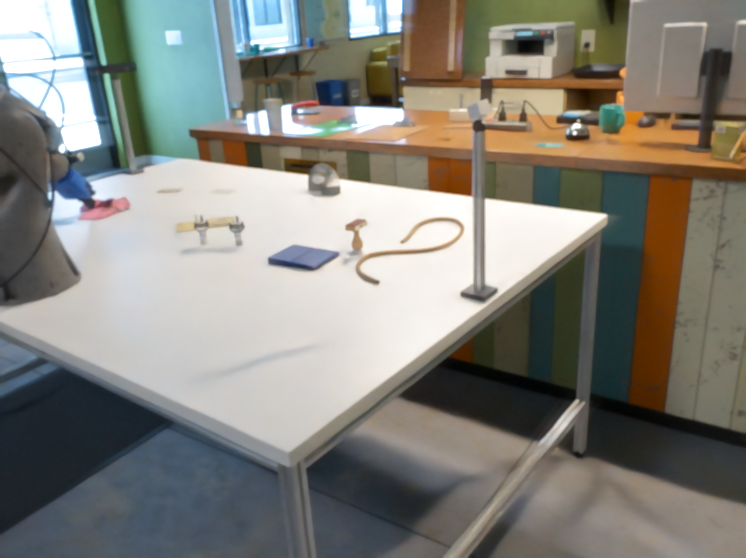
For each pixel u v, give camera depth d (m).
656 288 2.198
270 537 1.978
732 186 1.972
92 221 2.187
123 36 6.574
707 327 2.151
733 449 2.222
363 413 1.166
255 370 1.228
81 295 1.610
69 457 2.390
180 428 2.522
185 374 1.230
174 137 6.667
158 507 2.127
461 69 4.219
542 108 4.062
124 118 2.728
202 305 1.513
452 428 2.420
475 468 2.210
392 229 1.930
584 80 3.874
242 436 1.058
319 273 1.650
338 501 2.103
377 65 9.704
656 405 2.339
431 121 2.922
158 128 6.754
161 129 6.734
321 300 1.499
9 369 2.572
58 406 2.709
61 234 2.075
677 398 2.286
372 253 1.729
